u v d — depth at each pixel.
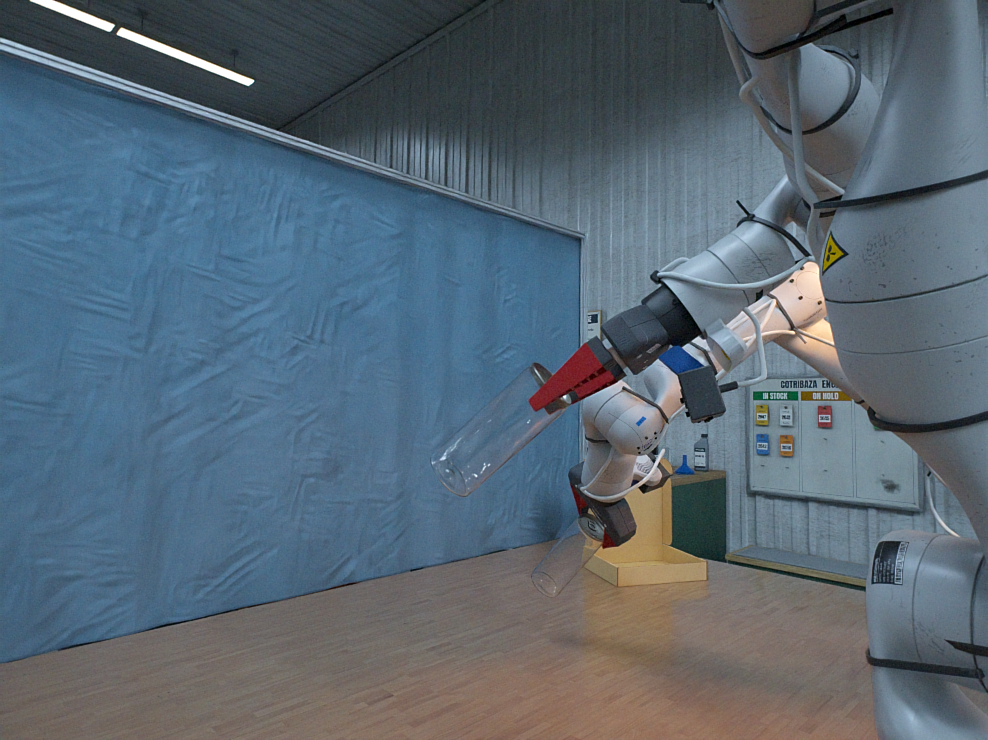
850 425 3.034
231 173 1.339
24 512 1.071
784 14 0.327
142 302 1.205
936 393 0.335
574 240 2.156
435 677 1.002
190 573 1.254
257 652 1.093
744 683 1.000
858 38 3.139
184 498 1.251
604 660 1.079
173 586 1.236
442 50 5.437
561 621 1.268
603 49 4.230
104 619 1.147
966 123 0.304
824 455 3.107
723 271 0.583
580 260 2.166
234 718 0.868
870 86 0.446
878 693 0.408
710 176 3.623
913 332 0.331
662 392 0.799
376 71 6.099
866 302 0.344
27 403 1.079
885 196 0.321
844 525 3.066
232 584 1.315
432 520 1.689
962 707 0.417
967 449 0.337
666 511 1.764
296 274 1.427
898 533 0.433
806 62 0.405
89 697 0.926
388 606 1.345
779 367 3.316
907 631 0.396
